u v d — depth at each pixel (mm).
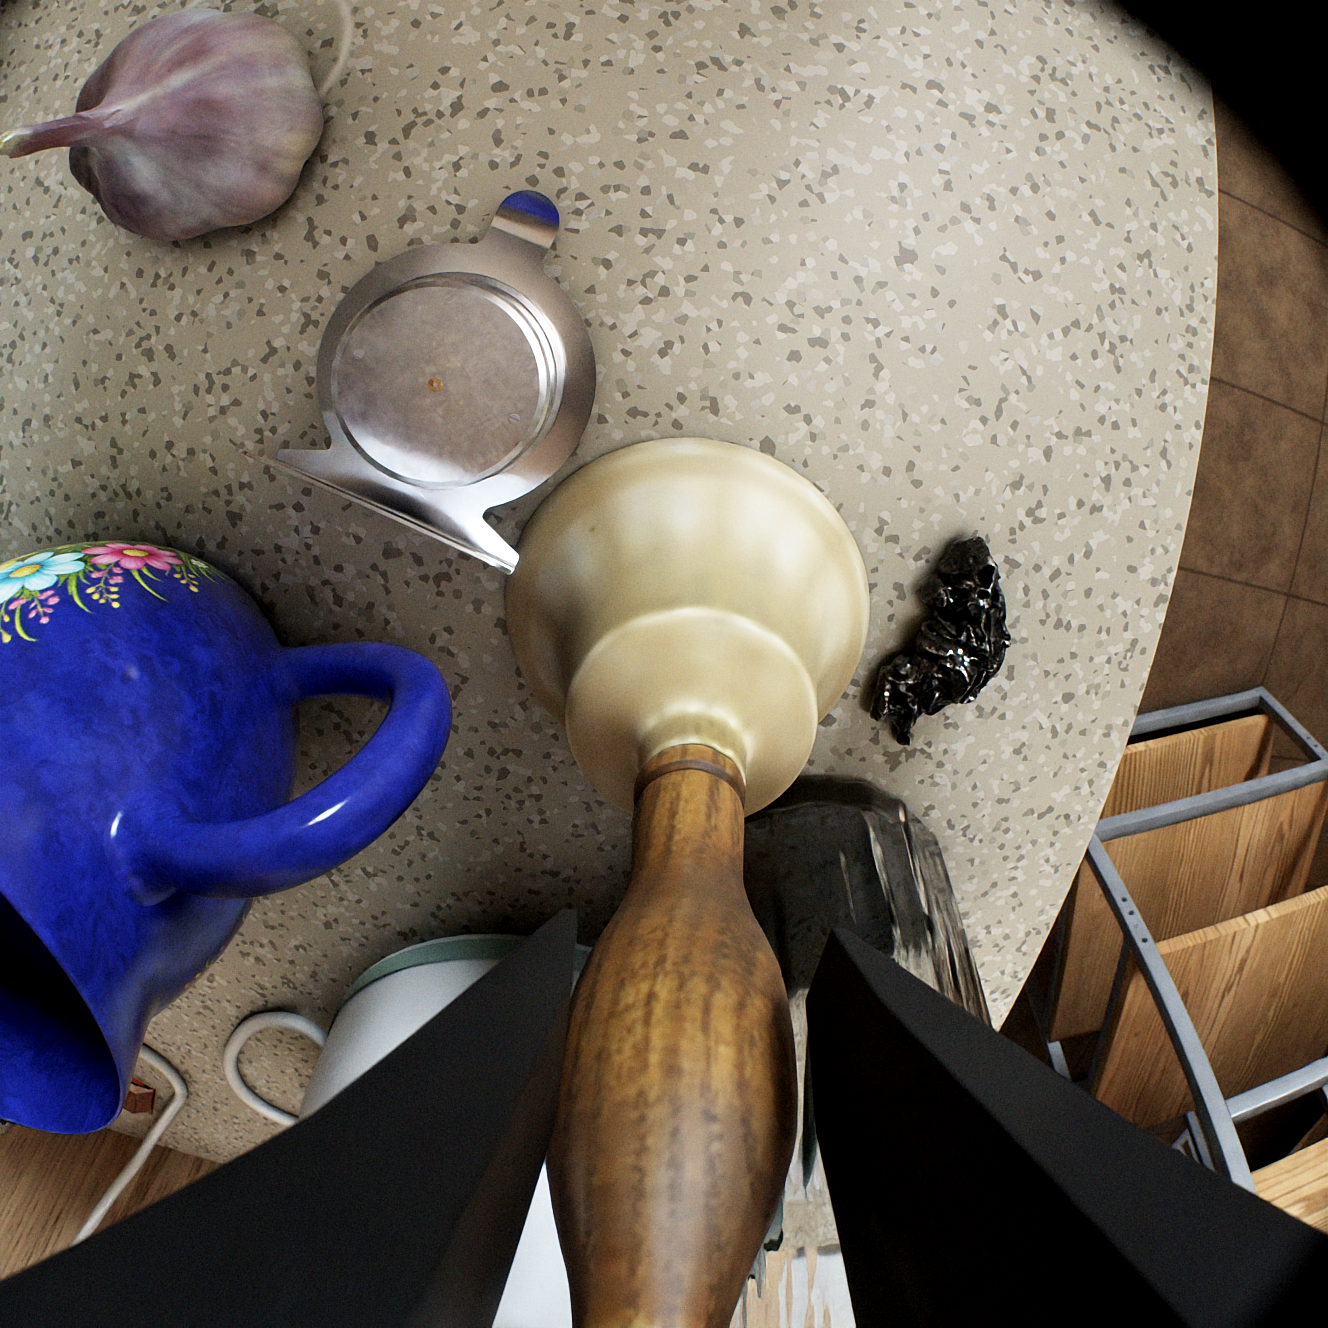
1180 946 760
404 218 152
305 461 178
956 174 129
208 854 113
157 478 189
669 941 85
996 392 153
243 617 172
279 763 168
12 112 136
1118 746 190
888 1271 51
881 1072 58
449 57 131
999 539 170
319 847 115
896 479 167
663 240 149
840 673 182
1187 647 1040
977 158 126
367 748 127
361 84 135
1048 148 120
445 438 160
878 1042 59
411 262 152
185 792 135
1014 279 139
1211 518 931
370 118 140
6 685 116
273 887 114
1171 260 125
